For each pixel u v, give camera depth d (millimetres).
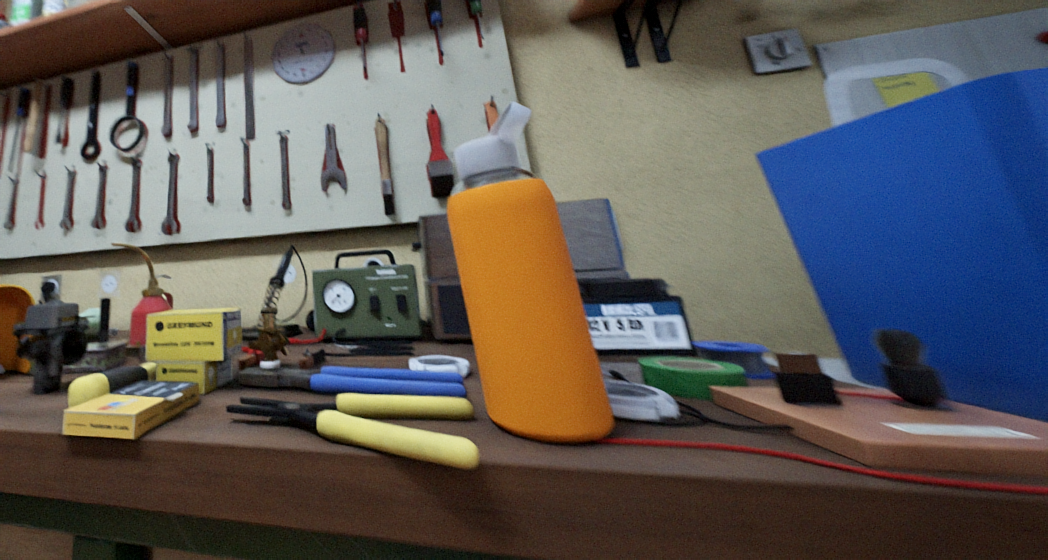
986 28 696
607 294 454
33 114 1228
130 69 1181
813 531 170
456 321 568
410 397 281
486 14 926
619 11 868
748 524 176
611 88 855
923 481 168
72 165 1203
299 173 981
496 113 863
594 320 452
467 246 266
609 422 225
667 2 852
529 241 242
